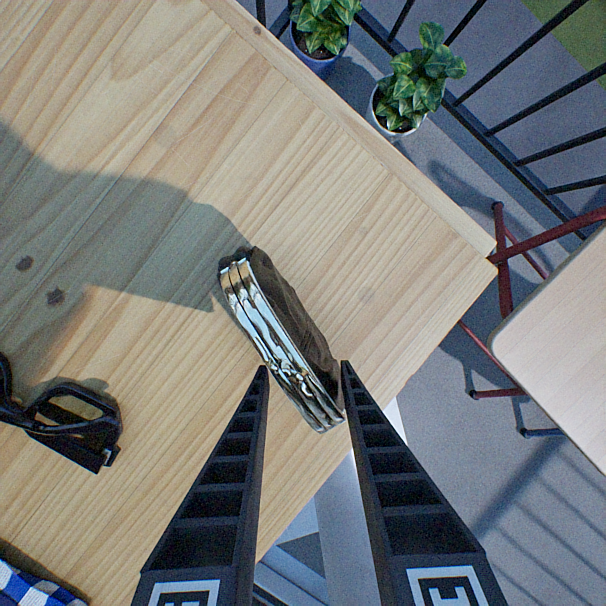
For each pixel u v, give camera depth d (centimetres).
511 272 101.7
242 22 21.9
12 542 22.0
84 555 22.5
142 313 21.1
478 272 22.5
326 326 22.1
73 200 20.1
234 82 20.1
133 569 22.8
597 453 59.3
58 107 19.5
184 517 9.9
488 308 102.3
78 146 19.8
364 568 57.8
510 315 56.2
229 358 21.8
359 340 22.3
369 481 10.3
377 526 9.2
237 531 9.1
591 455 59.2
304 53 80.2
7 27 18.9
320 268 21.6
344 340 22.3
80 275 20.6
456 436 106.0
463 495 108.4
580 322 56.2
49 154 19.7
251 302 13.6
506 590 113.5
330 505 73.9
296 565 106.3
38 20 19.0
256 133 20.5
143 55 19.6
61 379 21.1
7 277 20.3
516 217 100.0
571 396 57.7
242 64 20.0
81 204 20.2
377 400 22.9
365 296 22.1
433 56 66.8
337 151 21.0
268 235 21.2
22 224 20.0
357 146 21.0
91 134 19.8
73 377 21.2
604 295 56.0
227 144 20.4
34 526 22.0
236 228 21.0
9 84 19.2
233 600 7.8
